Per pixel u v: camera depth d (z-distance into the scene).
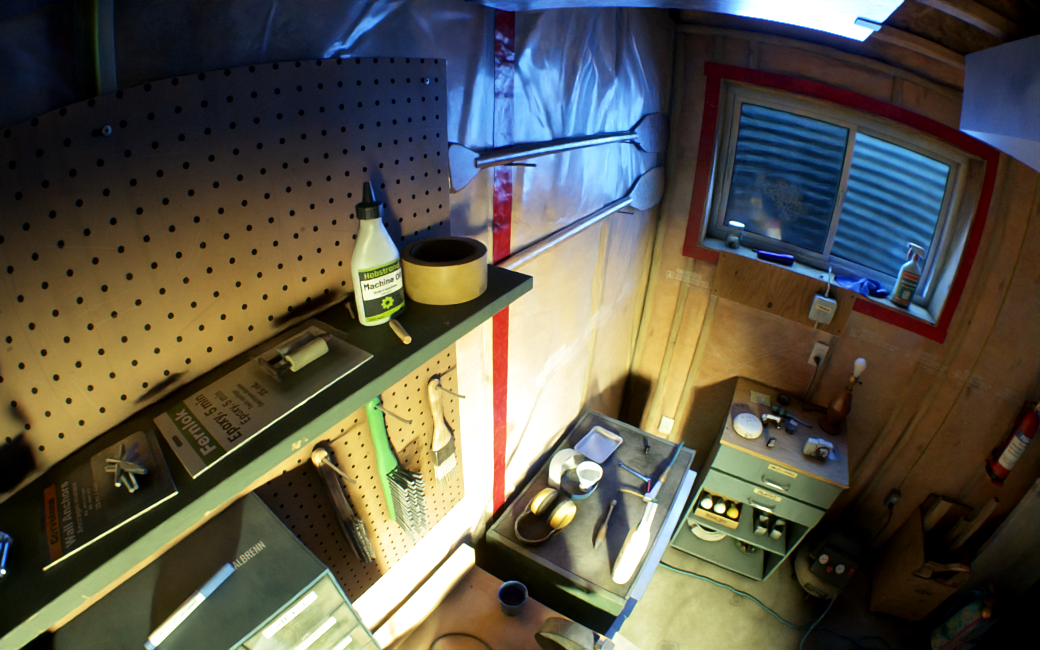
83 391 0.261
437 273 0.471
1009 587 0.889
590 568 1.059
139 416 0.310
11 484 0.197
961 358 1.119
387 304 0.448
